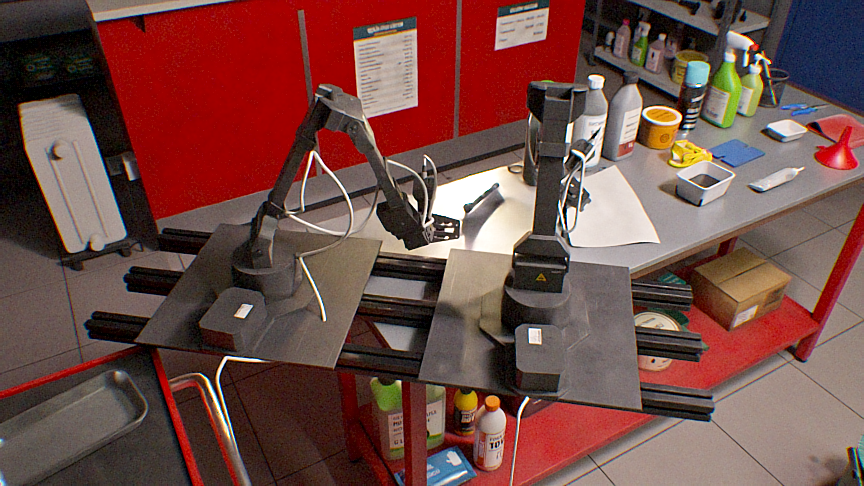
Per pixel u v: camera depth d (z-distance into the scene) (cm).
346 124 113.9
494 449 182.5
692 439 221.3
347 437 207.2
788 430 224.2
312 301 133.6
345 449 218.0
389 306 133.5
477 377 118.1
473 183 177.2
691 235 159.3
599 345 124.4
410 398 139.3
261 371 244.1
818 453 217.2
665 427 225.0
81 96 425.0
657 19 454.5
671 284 139.0
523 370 112.3
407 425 146.5
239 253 132.5
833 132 198.6
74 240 283.3
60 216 275.0
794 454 216.8
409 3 289.5
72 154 264.5
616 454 216.6
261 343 124.5
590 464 213.6
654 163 185.7
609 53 452.9
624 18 480.4
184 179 280.8
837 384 240.1
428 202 141.9
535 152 141.2
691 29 432.6
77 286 280.7
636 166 184.4
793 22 372.2
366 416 203.5
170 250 152.9
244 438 221.0
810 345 242.1
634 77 173.8
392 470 188.7
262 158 293.7
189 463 110.1
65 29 384.5
